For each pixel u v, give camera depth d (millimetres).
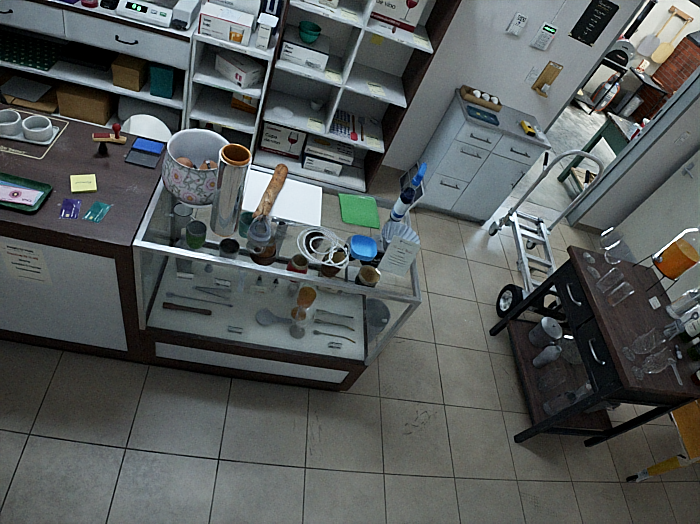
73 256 1353
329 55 2814
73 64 2552
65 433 1699
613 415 2782
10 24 2175
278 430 2019
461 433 2330
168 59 2367
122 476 1678
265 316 1908
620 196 3840
